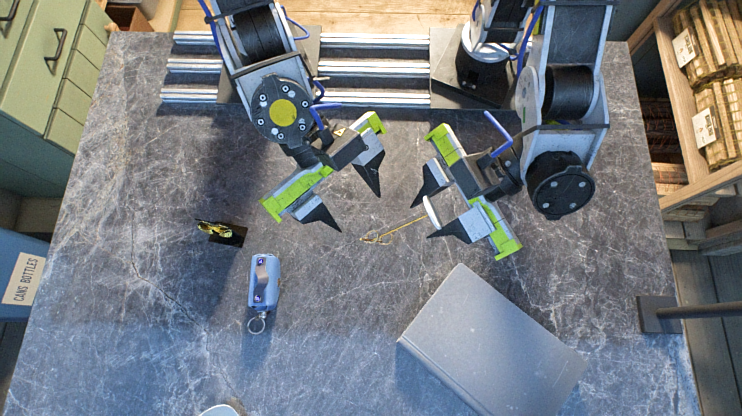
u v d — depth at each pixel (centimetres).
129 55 81.3
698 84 116.0
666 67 118.4
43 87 112.6
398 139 75.1
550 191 40.4
